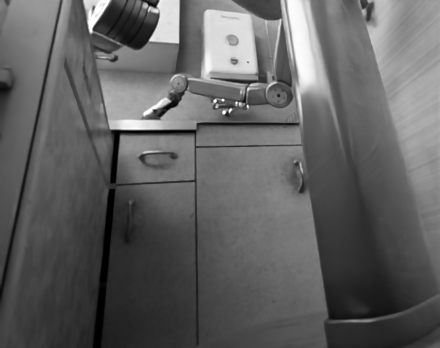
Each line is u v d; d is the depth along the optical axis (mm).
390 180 596
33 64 400
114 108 1625
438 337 457
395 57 1476
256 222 1119
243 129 1254
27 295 336
